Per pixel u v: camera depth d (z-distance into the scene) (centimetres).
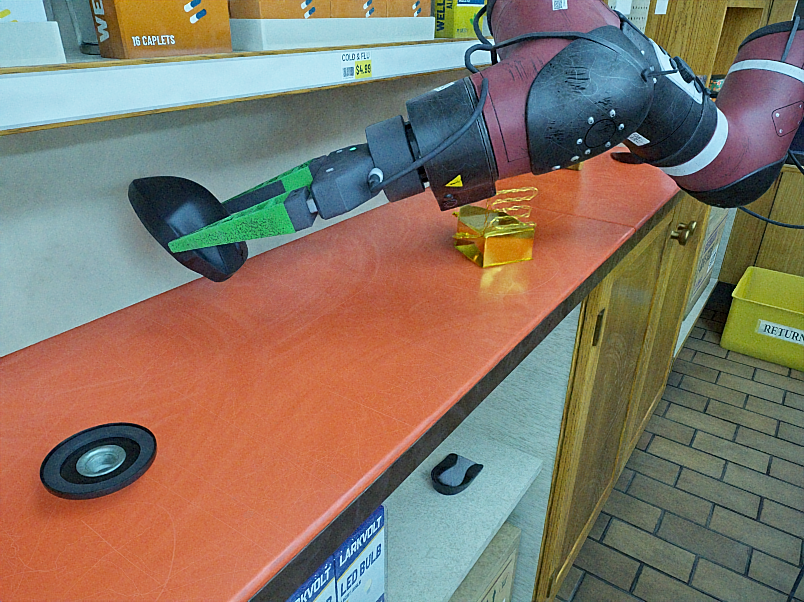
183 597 29.1
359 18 52.1
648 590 132.3
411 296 59.7
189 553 31.5
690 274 159.2
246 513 34.0
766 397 198.7
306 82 46.4
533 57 42.9
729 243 251.8
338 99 73.1
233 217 45.4
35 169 46.9
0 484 35.9
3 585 29.6
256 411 42.5
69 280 51.5
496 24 49.9
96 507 34.3
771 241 242.4
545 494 99.3
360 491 36.3
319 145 72.6
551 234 76.5
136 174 54.0
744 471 166.7
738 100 72.3
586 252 70.9
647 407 161.5
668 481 162.9
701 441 178.1
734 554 141.2
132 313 55.9
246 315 55.7
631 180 101.0
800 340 209.5
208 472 36.9
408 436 40.3
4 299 47.6
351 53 49.7
